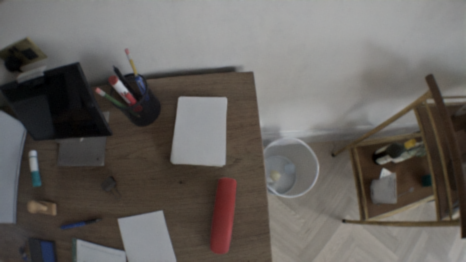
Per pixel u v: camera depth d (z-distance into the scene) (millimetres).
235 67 551
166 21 382
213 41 452
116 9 331
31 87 306
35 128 381
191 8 359
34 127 379
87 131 400
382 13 352
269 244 399
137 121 456
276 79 616
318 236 1068
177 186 439
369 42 448
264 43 467
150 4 336
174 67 530
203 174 447
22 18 271
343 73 588
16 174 426
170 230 409
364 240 1044
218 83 516
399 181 959
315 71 579
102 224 408
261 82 628
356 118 956
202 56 499
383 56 497
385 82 632
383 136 1252
